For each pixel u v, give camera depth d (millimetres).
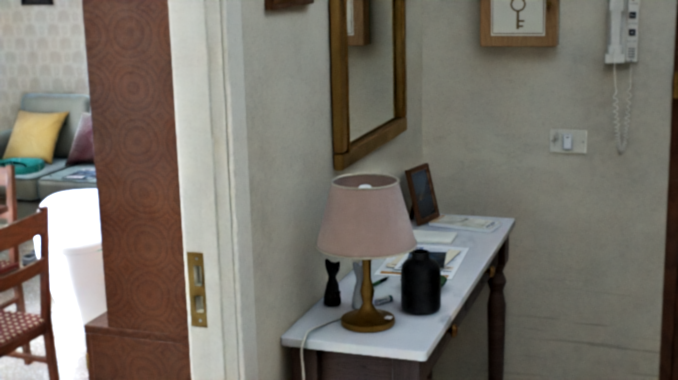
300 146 2351
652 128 3175
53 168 6118
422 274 2362
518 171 3346
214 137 1978
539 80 3257
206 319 2074
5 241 3189
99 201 2348
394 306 2454
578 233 3326
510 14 3166
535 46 3164
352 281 2650
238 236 2019
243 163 2025
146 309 2372
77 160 6142
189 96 1976
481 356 3533
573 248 3342
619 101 3190
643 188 3225
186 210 2035
